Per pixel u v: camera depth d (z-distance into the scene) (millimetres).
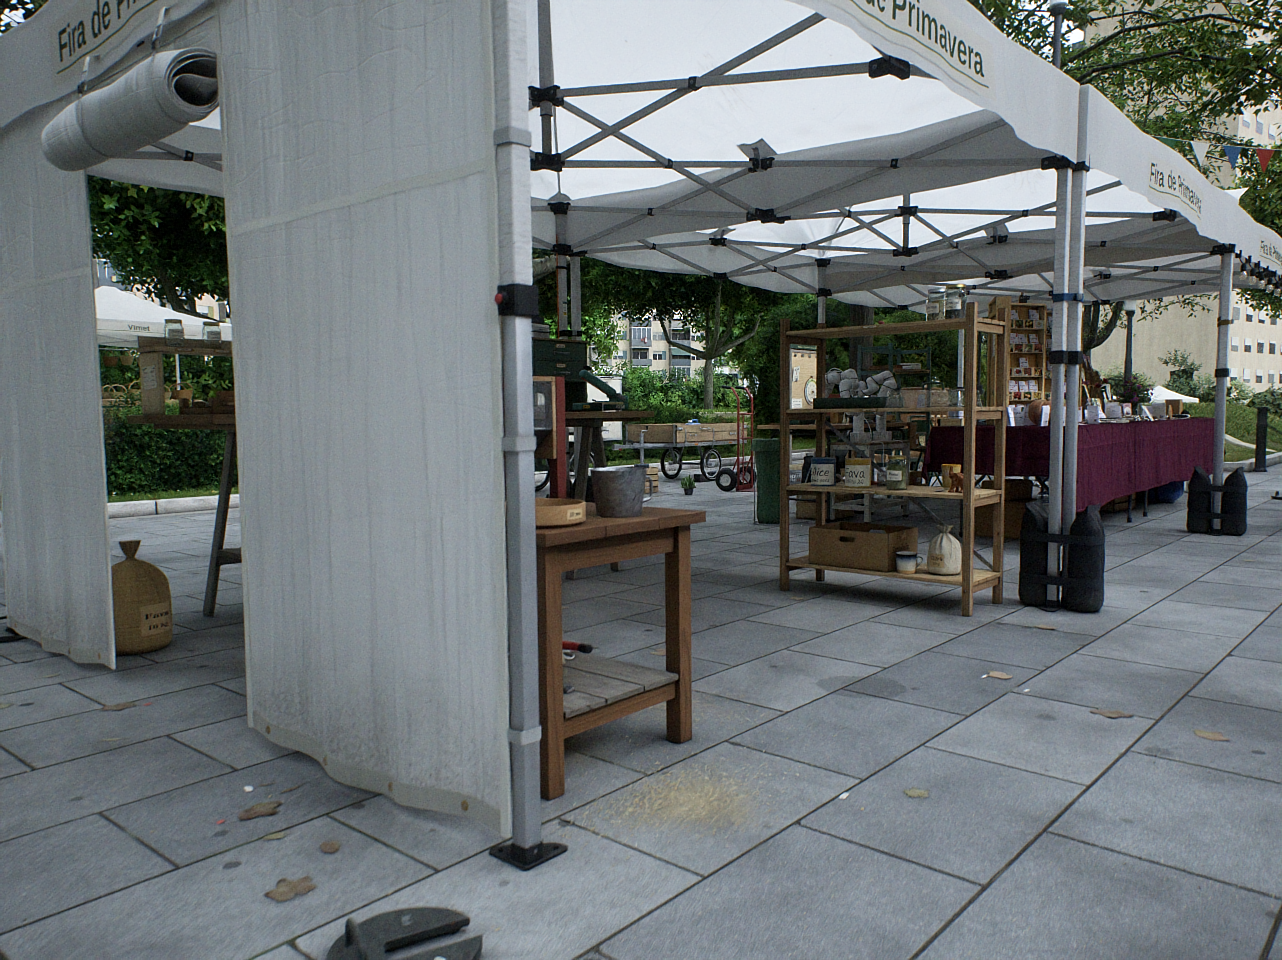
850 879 1742
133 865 1840
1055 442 3990
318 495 2175
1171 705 2745
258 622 2410
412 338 1904
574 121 4952
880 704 2760
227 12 2308
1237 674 3058
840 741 2456
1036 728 2550
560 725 2111
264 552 2361
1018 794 2119
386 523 2021
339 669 2165
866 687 2928
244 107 2286
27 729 2652
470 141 1760
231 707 2809
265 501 2339
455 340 1833
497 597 1785
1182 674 3060
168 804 2120
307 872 1796
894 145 4433
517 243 1708
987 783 2180
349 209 2029
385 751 2093
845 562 4292
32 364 3356
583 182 5567
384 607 2052
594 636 3621
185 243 25357
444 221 1832
